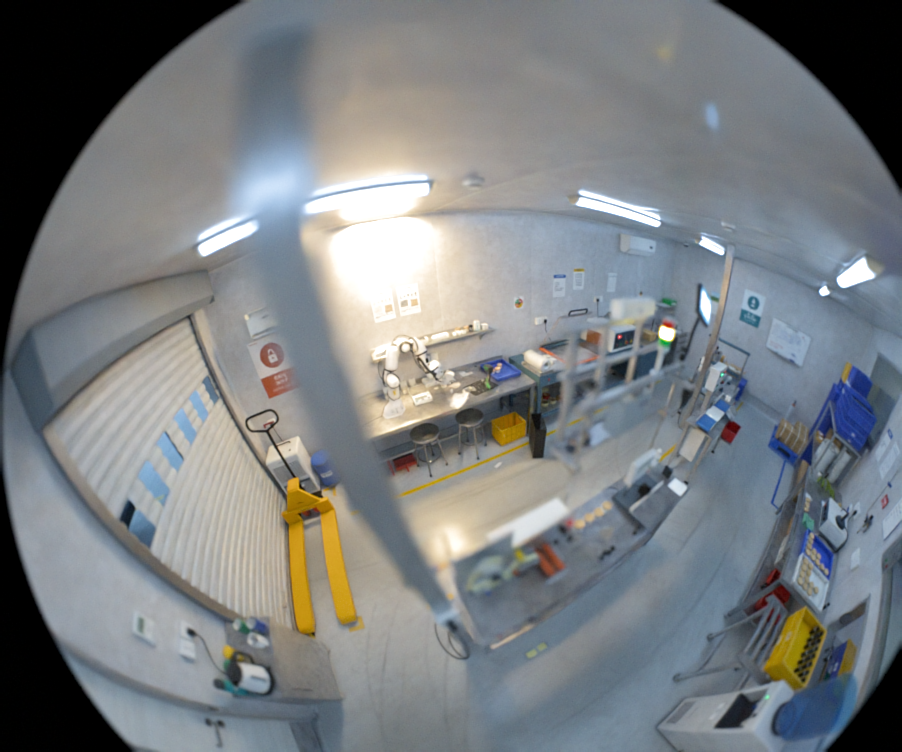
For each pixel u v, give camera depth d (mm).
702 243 2213
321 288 238
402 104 282
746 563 1499
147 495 604
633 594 1634
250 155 114
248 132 94
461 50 135
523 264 2764
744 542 1673
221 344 1696
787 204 284
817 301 1616
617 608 1573
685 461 2669
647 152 443
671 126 254
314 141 331
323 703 991
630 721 828
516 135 491
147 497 599
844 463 972
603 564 1193
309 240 204
